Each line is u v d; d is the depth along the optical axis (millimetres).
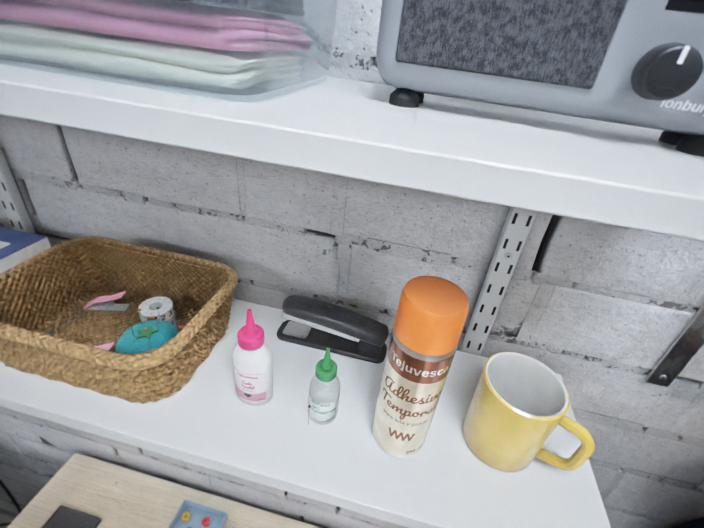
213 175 472
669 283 416
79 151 497
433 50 227
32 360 375
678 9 189
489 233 434
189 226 523
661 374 473
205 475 902
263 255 520
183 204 506
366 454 371
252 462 352
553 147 201
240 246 521
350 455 368
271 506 906
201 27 216
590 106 223
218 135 182
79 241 494
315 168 180
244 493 902
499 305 461
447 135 198
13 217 568
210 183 479
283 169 447
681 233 159
